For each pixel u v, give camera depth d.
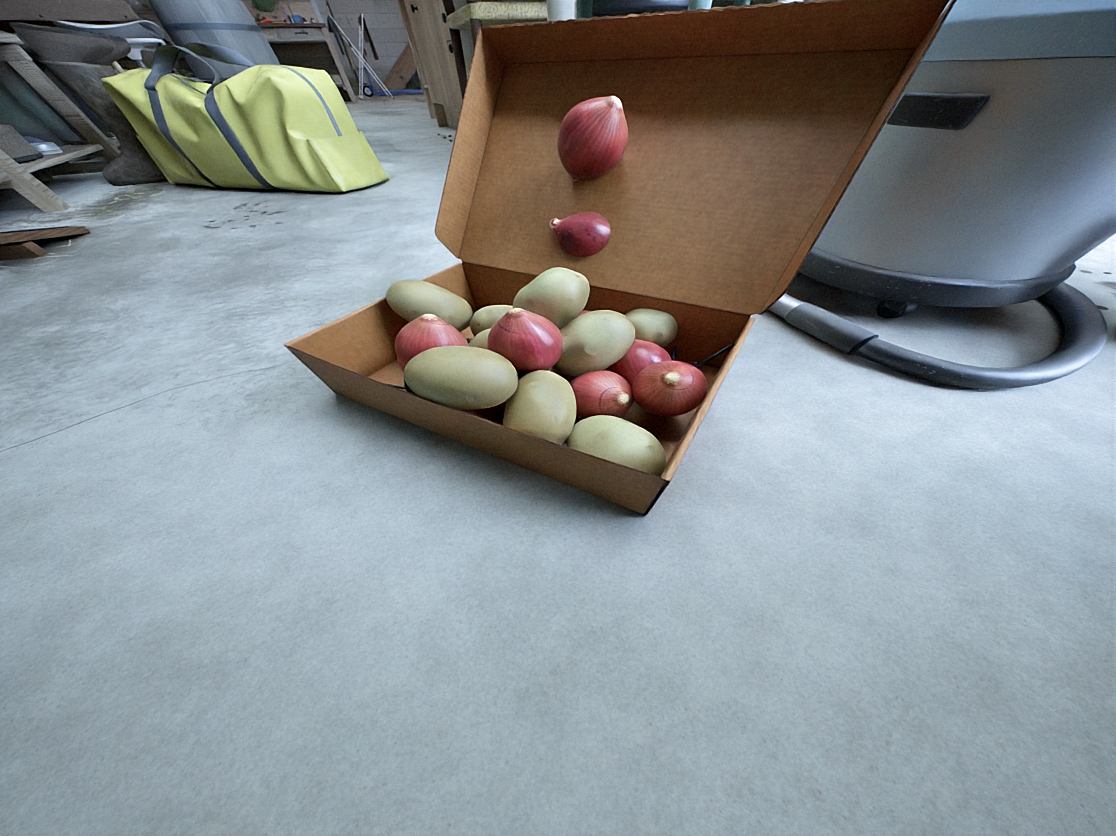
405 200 1.074
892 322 0.516
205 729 0.208
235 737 0.205
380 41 6.493
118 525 0.305
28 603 0.261
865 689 0.215
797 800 0.183
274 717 0.212
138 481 0.339
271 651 0.236
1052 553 0.272
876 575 0.263
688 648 0.232
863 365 0.445
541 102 0.399
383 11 6.218
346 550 0.285
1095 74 0.285
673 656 0.229
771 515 0.299
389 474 0.338
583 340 0.330
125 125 1.198
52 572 0.277
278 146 1.029
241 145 1.036
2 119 1.353
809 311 0.479
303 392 0.429
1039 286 0.432
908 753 0.195
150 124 1.133
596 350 0.335
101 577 0.274
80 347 0.513
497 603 0.254
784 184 0.331
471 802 0.185
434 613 0.250
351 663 0.230
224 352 0.496
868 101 0.297
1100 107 0.296
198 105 0.968
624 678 0.222
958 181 0.368
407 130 2.417
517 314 0.289
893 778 0.188
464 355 0.273
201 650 0.237
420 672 0.226
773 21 0.285
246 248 0.799
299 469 0.345
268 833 0.179
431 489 0.325
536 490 0.322
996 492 0.311
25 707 0.217
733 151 0.340
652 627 0.241
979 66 0.320
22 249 0.764
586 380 0.336
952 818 0.178
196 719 0.212
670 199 0.370
